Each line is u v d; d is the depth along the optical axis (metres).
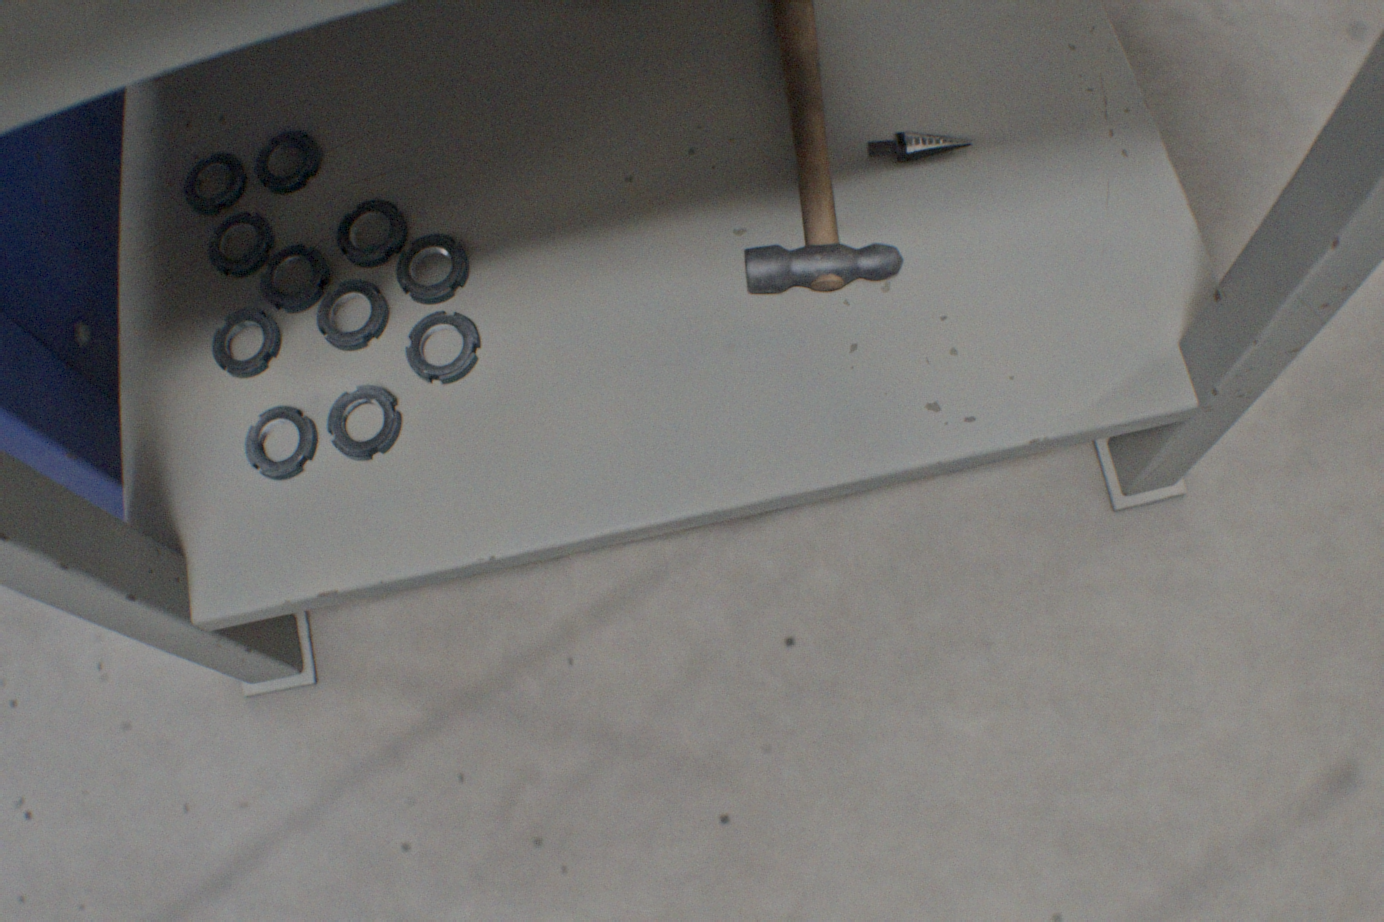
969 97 0.861
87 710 0.998
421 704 0.985
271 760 0.978
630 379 0.814
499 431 0.810
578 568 1.009
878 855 0.932
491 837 0.952
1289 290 0.620
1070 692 0.957
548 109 0.877
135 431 0.827
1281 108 1.095
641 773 0.960
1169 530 0.988
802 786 0.950
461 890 0.942
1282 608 0.963
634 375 0.815
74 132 0.959
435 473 0.804
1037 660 0.966
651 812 0.951
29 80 0.327
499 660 0.991
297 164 0.879
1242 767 0.930
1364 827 0.907
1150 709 0.949
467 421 0.813
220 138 0.892
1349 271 0.595
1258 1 1.133
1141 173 0.837
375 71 0.898
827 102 0.865
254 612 0.791
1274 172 1.075
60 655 1.013
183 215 0.875
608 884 0.938
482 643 0.996
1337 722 0.934
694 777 0.957
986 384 0.799
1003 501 1.003
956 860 0.927
